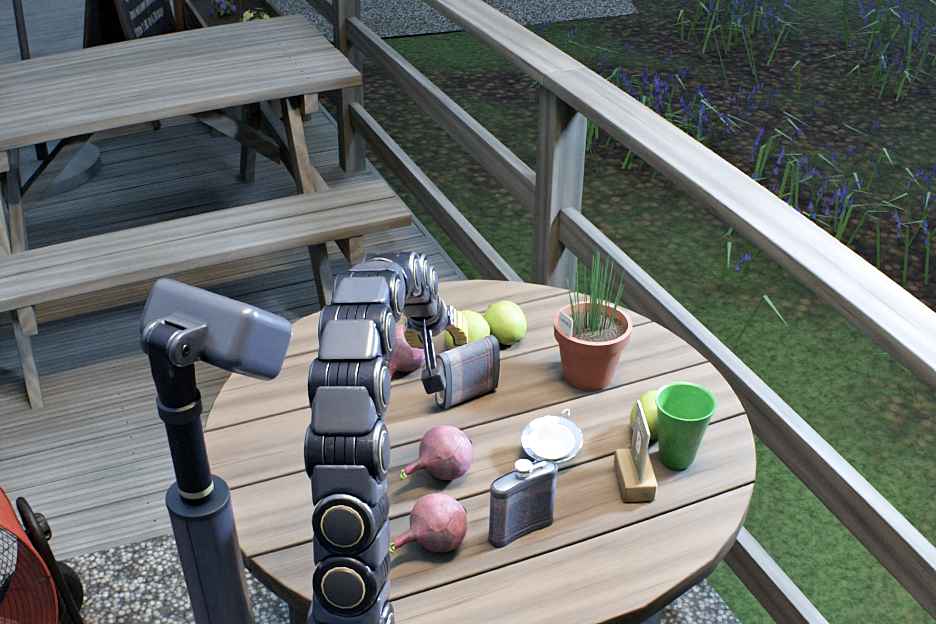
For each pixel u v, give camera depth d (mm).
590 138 4282
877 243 3574
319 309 3430
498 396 1565
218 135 4602
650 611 1243
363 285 949
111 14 4692
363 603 878
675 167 1996
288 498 1375
